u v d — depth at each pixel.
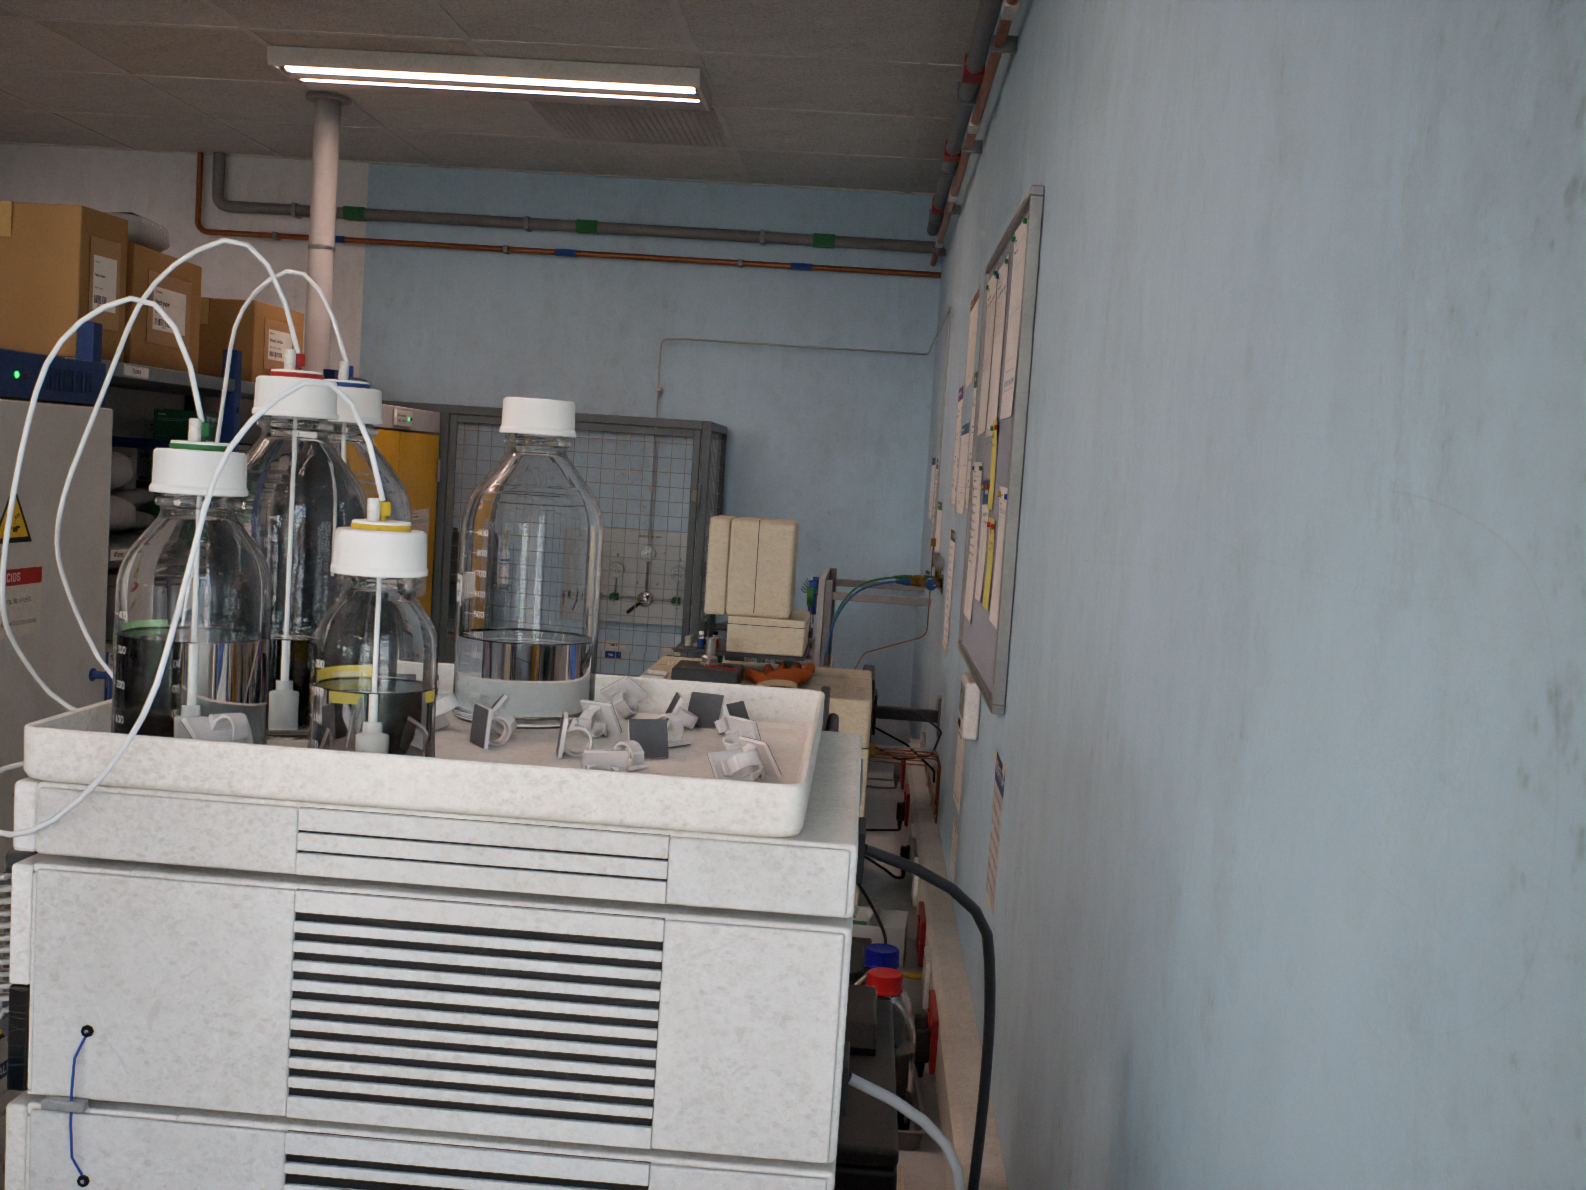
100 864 0.848
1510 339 0.534
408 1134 0.846
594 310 5.951
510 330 5.972
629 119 4.886
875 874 3.633
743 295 5.919
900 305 5.893
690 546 5.379
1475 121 0.579
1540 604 0.496
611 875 0.825
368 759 0.826
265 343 4.106
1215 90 1.057
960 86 3.692
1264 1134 0.765
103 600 3.019
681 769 0.971
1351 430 0.705
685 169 5.678
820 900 0.817
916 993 2.811
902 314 5.895
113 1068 0.843
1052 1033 1.525
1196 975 0.934
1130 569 1.265
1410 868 0.594
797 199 5.883
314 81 4.484
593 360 5.965
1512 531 0.522
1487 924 0.519
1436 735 0.577
